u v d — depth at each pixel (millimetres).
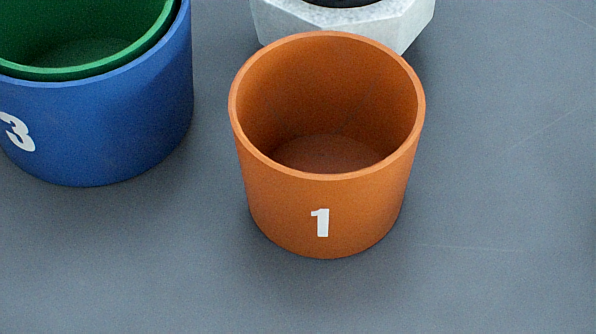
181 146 398
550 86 416
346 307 356
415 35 402
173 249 370
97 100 344
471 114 408
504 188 386
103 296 358
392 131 374
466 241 372
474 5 444
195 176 390
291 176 323
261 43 402
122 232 374
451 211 380
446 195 384
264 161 326
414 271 364
